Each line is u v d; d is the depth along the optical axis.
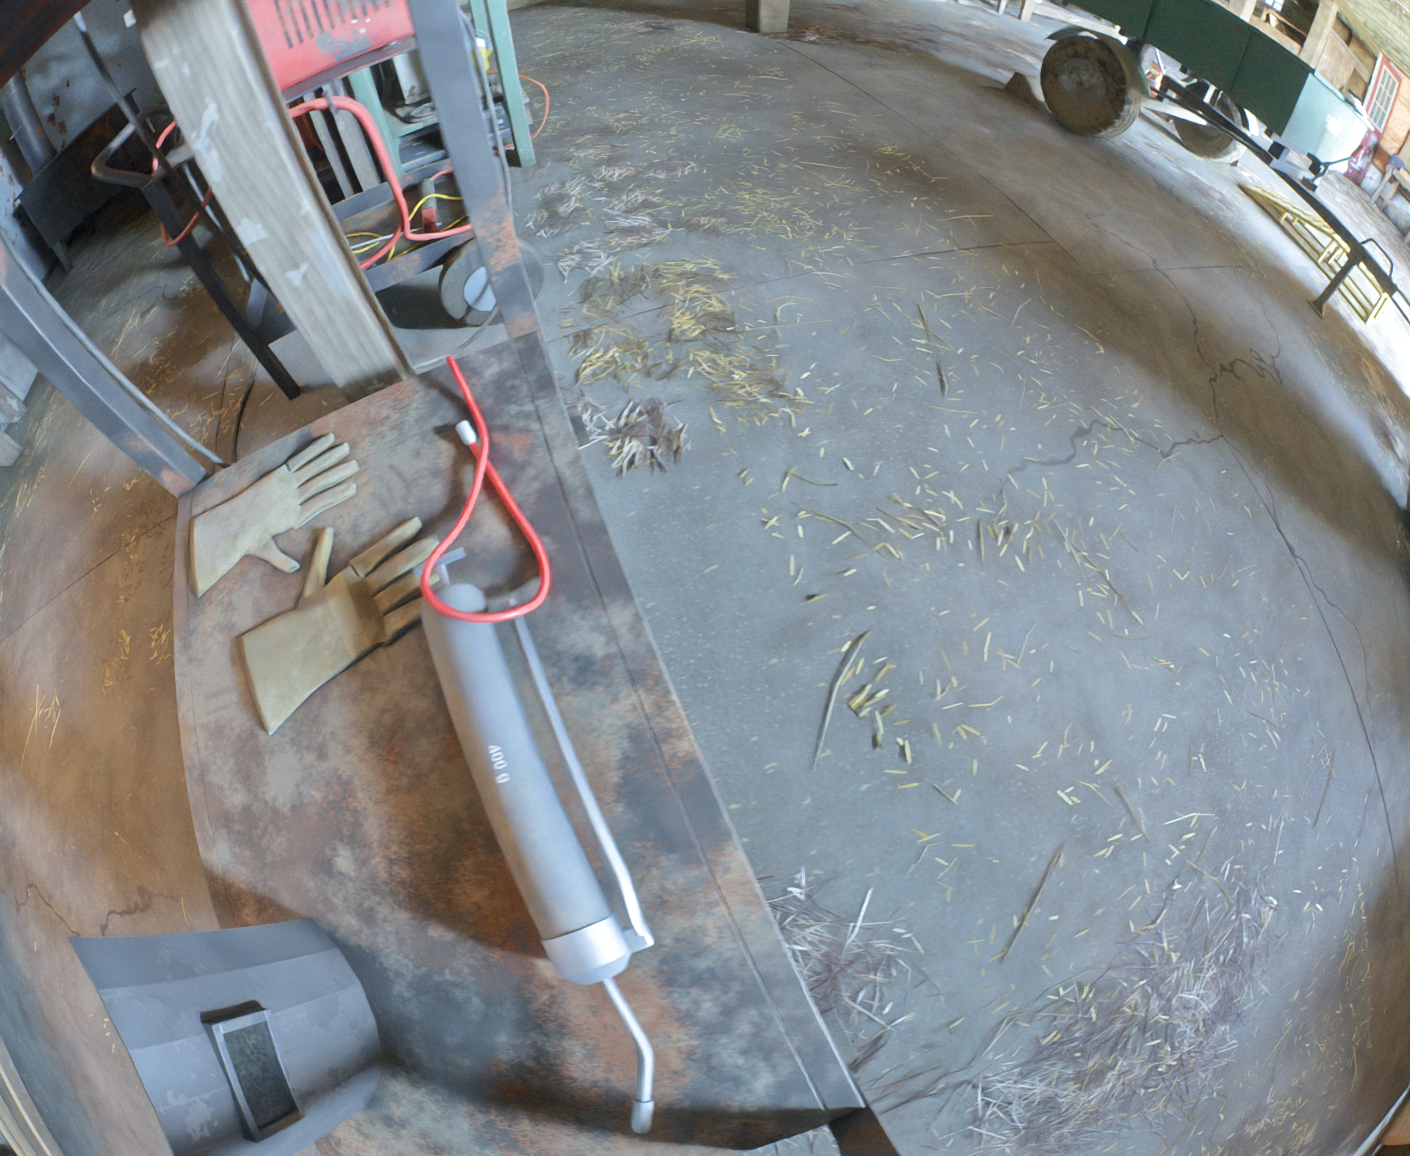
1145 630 0.756
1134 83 1.086
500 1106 0.343
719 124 1.277
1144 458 0.878
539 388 0.613
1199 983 0.537
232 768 0.445
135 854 0.577
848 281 1.010
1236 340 1.050
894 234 1.081
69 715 0.651
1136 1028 0.523
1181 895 0.599
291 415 0.893
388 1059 0.350
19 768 0.587
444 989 0.385
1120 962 0.570
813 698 0.721
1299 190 1.009
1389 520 0.869
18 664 0.675
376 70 1.179
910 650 0.745
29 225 1.094
